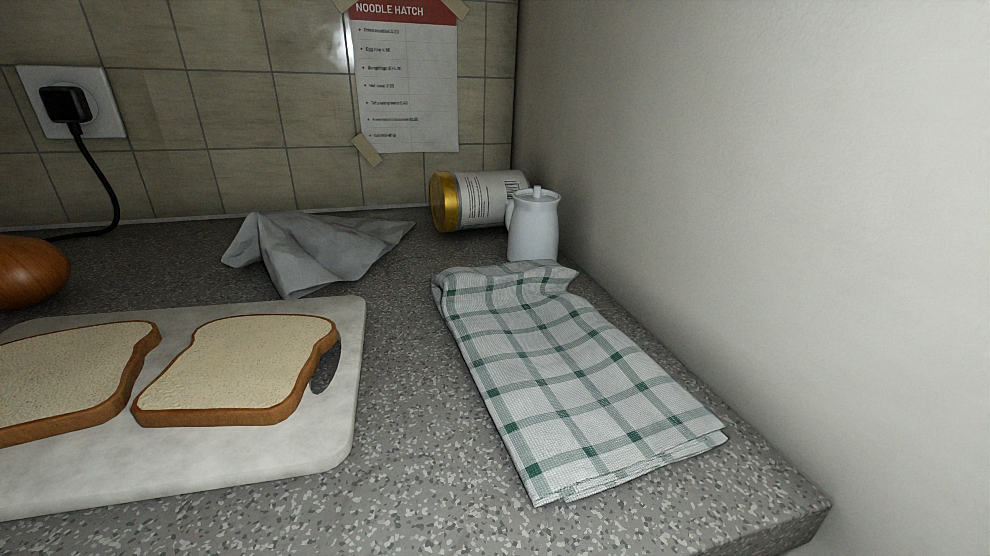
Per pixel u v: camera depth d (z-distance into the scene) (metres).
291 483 0.247
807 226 0.249
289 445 0.258
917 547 0.213
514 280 0.410
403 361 0.350
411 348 0.366
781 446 0.281
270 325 0.348
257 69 0.565
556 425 0.278
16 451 0.248
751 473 0.264
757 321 0.289
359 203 0.682
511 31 0.636
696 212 0.332
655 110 0.365
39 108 0.510
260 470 0.243
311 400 0.292
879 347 0.220
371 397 0.312
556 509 0.239
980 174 0.177
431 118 0.657
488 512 0.236
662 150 0.362
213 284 0.453
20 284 0.376
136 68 0.528
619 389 0.314
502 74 0.660
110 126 0.538
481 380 0.319
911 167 0.199
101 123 0.534
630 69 0.392
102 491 0.227
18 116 0.515
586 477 0.244
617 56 0.409
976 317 0.183
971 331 0.185
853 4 0.215
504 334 0.370
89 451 0.249
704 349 0.339
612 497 0.246
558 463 0.251
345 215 0.660
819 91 0.235
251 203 0.635
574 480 0.242
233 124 0.584
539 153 0.613
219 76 0.556
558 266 0.431
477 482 0.252
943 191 0.189
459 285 0.391
